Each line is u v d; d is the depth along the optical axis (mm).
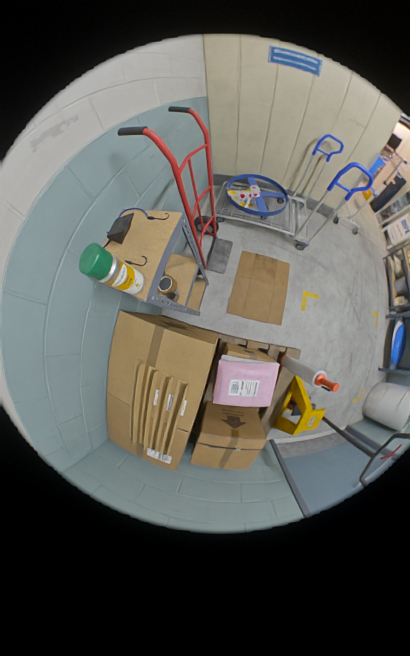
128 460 275
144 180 552
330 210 1379
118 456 265
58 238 241
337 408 855
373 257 1352
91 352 450
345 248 1385
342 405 856
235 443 469
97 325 499
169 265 791
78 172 208
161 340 558
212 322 1205
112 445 335
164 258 405
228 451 447
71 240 300
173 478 257
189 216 624
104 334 550
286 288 1264
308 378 555
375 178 1463
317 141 663
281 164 1095
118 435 373
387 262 1230
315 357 1077
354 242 1414
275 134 779
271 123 675
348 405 836
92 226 376
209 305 1245
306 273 1304
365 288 1235
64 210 228
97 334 499
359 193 1794
